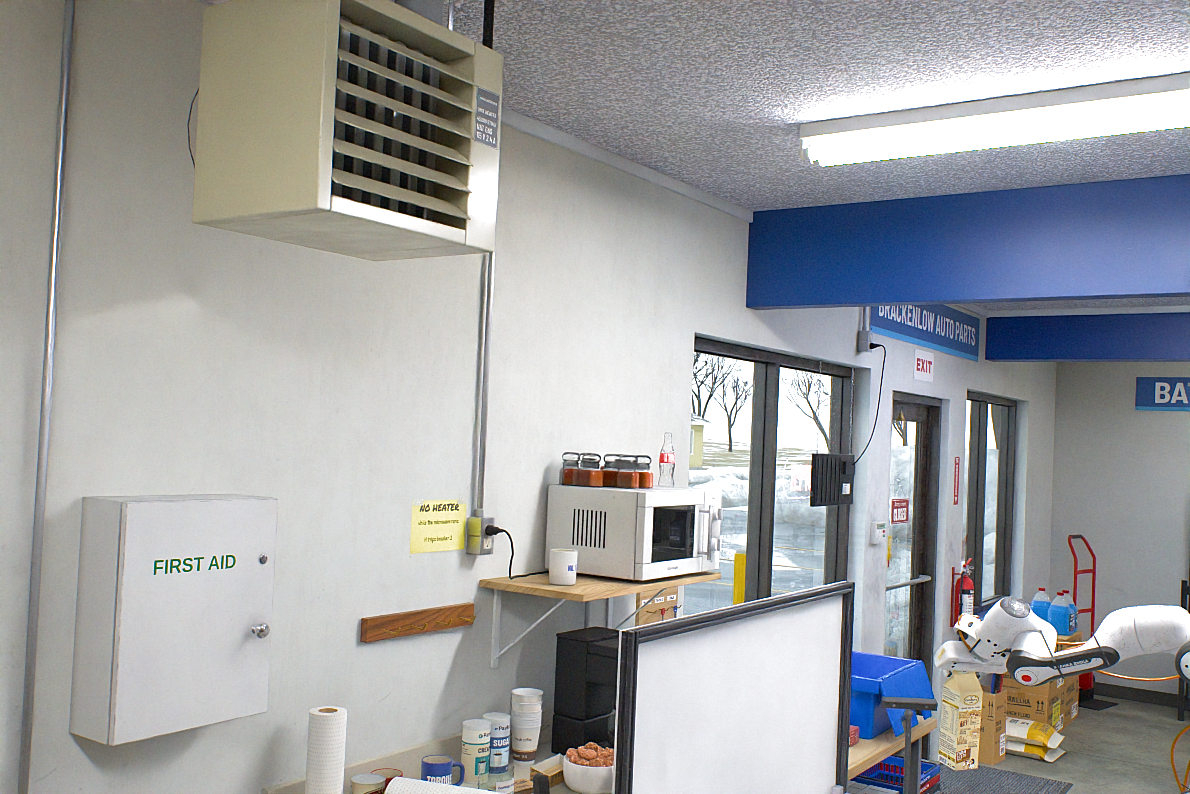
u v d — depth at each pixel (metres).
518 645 3.335
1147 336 6.776
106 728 2.108
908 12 2.388
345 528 2.761
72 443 2.175
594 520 3.305
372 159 1.941
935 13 2.387
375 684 2.855
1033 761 6.729
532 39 2.653
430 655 3.021
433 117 2.098
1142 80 2.731
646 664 2.627
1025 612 2.745
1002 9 2.350
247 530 2.337
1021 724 6.913
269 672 2.577
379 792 2.604
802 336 4.962
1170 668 8.421
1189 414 8.435
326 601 2.715
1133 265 3.695
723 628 2.949
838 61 2.711
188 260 2.380
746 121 3.251
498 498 3.245
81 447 2.190
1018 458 8.305
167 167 2.334
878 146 3.111
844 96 2.979
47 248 2.126
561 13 2.481
